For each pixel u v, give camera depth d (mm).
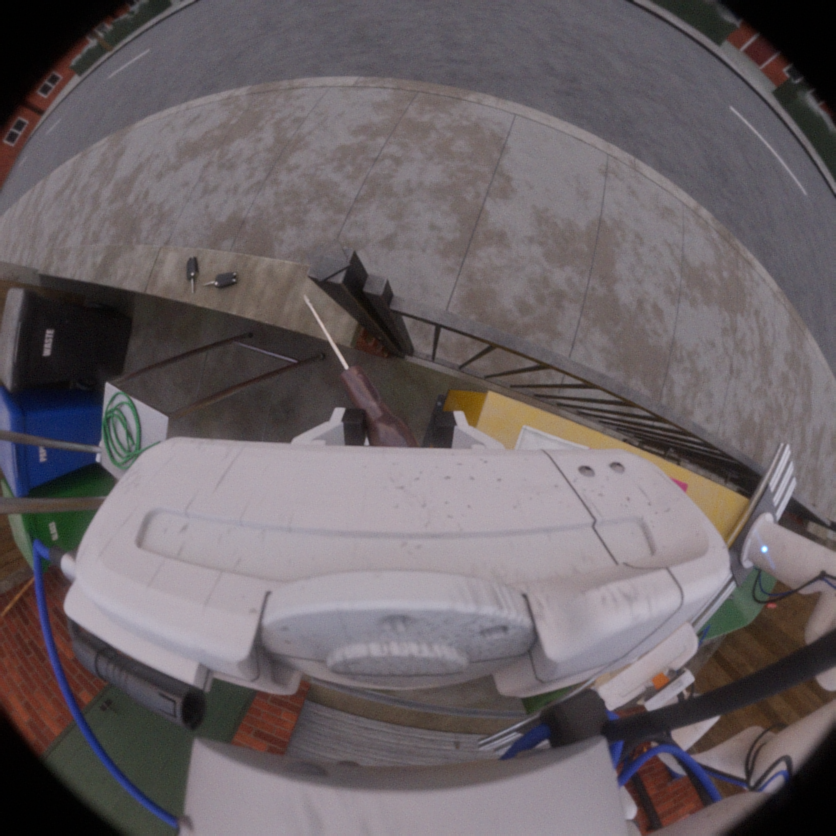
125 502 60
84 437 1047
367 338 768
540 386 819
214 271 620
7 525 561
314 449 95
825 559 145
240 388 776
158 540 56
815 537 810
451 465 93
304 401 1302
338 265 318
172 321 1268
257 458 88
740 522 368
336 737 1287
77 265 608
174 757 497
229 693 1138
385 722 1541
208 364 1291
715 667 1196
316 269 320
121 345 1218
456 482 86
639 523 73
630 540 69
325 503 75
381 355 1134
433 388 1286
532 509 77
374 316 543
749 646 993
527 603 53
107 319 1041
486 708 1515
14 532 525
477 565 64
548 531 73
